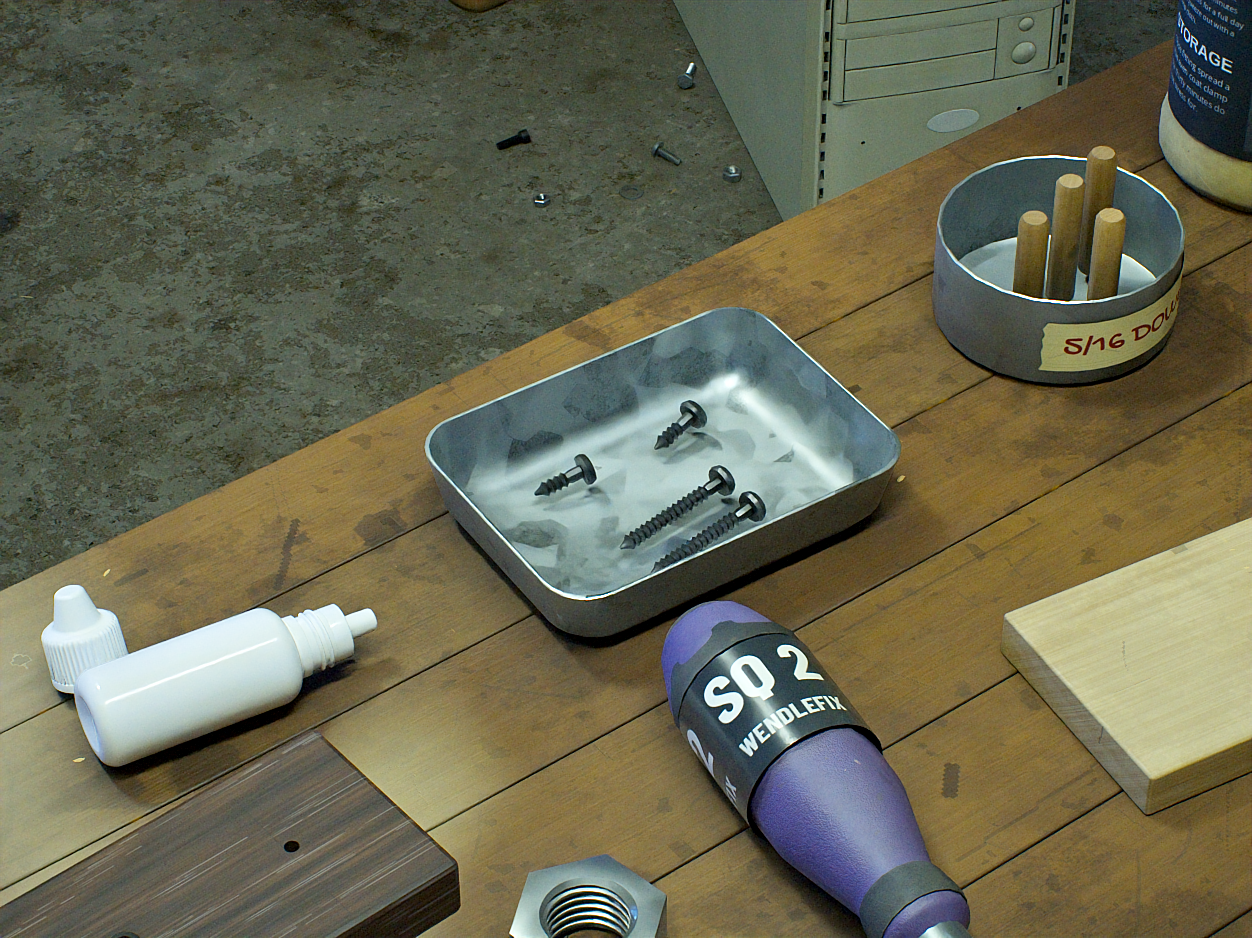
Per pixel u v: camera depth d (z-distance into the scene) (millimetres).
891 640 765
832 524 781
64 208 2371
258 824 653
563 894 688
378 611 773
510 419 803
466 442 798
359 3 2573
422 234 2344
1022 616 752
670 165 2405
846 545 790
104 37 2539
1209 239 881
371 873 643
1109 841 716
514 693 752
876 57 2183
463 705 749
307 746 669
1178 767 716
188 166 2409
